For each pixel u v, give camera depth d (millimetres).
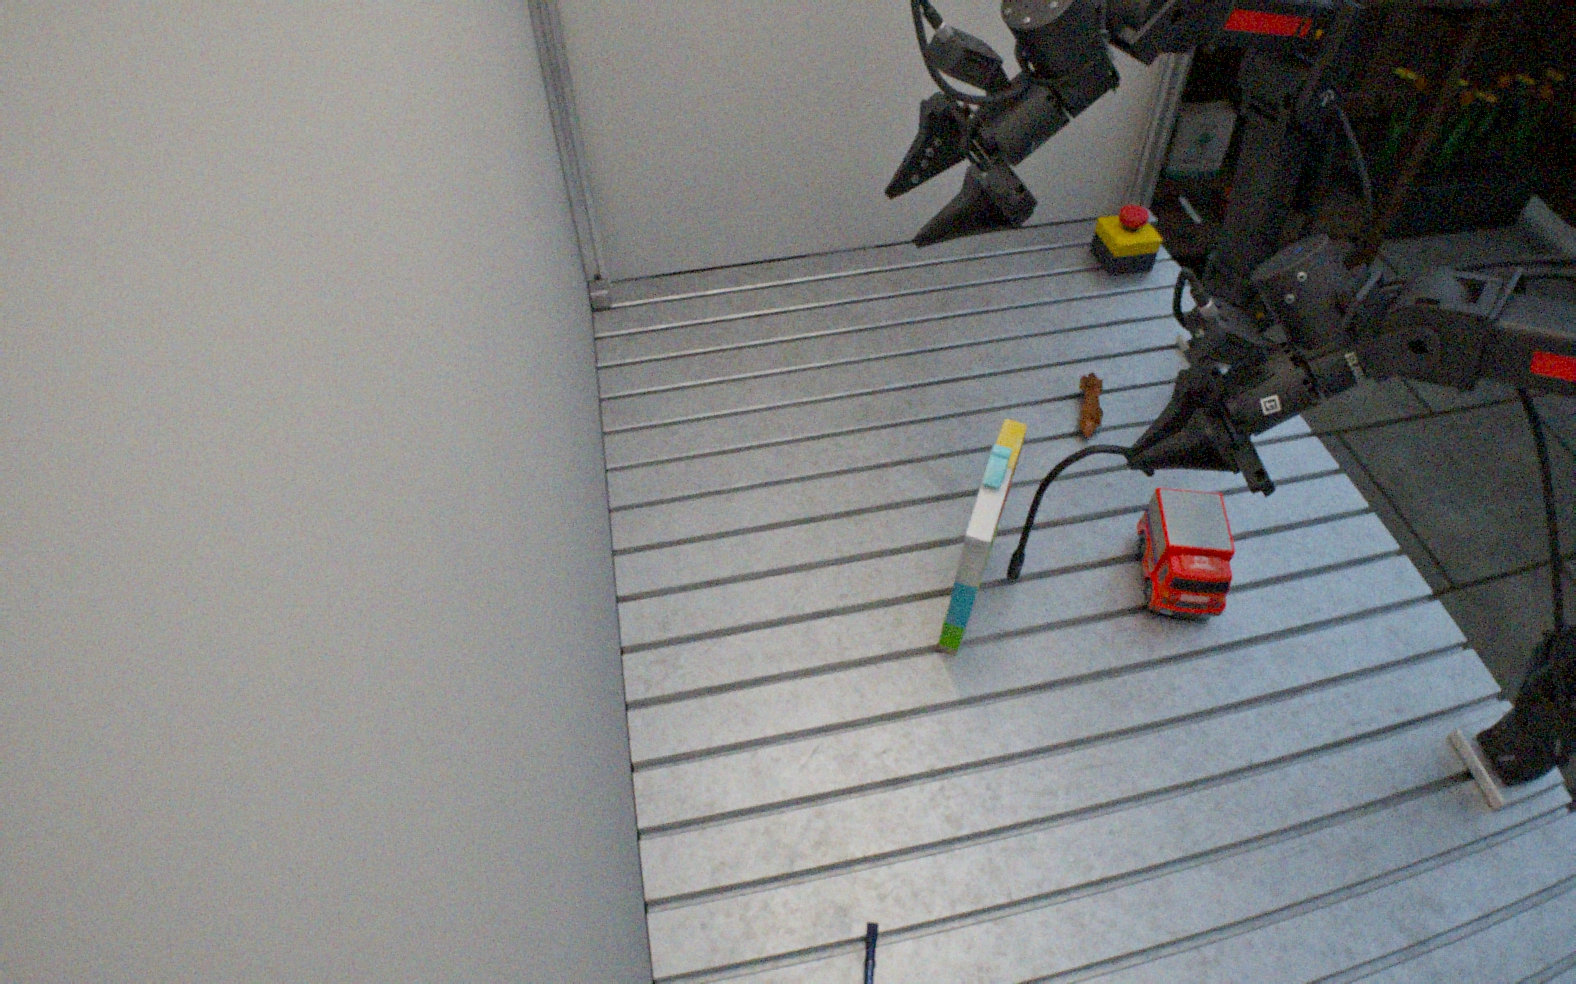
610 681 724
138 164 139
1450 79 1837
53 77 116
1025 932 670
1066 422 1034
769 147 1134
